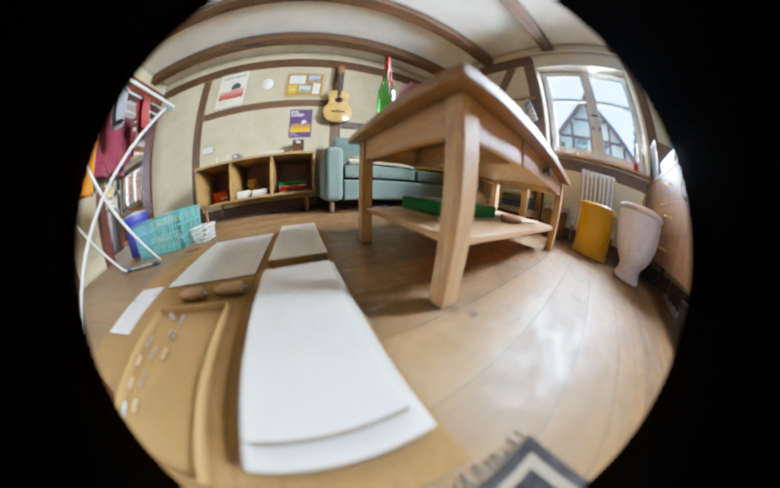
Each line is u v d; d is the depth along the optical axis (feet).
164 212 3.514
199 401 0.265
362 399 0.422
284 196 6.383
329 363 0.542
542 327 0.852
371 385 0.472
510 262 1.936
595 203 1.848
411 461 0.302
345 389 0.451
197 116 2.876
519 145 1.026
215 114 3.381
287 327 0.682
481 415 0.446
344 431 0.323
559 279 1.462
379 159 2.141
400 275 1.602
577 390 0.335
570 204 3.378
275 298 0.868
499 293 1.300
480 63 3.993
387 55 4.424
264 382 0.409
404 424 0.379
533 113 3.266
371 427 0.368
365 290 1.357
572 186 3.150
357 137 1.772
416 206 1.816
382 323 1.023
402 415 0.410
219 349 0.609
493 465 0.214
